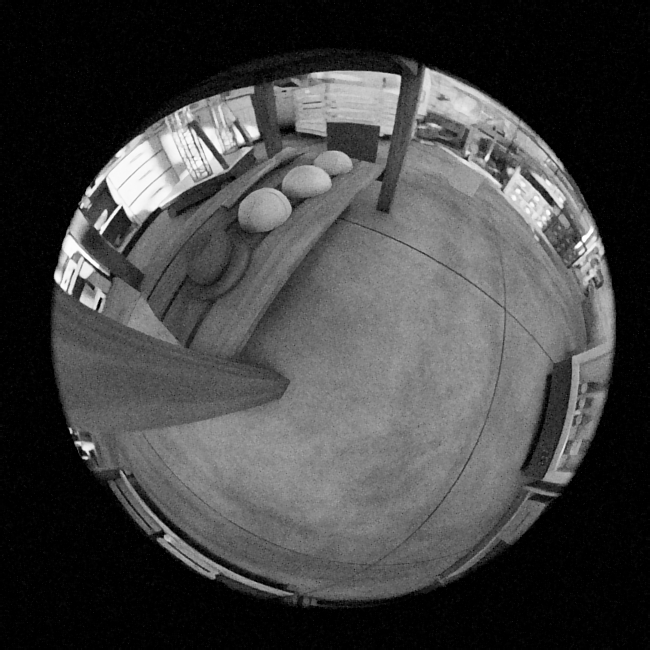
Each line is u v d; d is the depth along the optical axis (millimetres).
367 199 682
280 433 410
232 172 626
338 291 530
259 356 471
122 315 516
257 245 346
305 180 340
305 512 326
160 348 97
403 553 216
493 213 777
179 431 384
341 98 515
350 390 447
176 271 320
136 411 53
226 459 373
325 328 496
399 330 495
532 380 424
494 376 445
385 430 413
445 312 513
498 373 452
